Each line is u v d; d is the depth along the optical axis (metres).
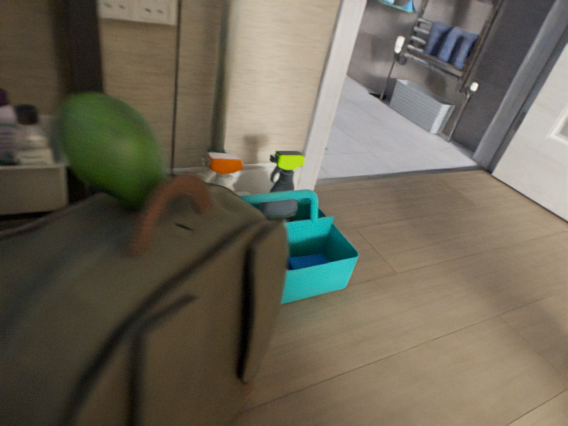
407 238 1.123
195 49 0.809
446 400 0.712
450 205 1.343
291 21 0.864
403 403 0.690
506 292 1.008
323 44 0.933
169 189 0.282
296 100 0.994
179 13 0.744
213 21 0.792
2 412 0.250
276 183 0.878
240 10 0.802
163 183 0.276
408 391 0.712
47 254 0.277
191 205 0.340
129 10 0.683
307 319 0.804
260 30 0.845
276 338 0.750
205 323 0.326
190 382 0.297
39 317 0.249
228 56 0.758
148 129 0.283
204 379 0.389
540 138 1.442
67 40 0.650
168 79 0.821
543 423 0.712
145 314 0.253
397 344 0.796
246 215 0.368
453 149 1.807
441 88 1.948
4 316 0.252
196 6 0.761
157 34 0.761
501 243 1.203
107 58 0.747
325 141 1.107
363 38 2.393
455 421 0.681
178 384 0.279
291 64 0.927
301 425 0.622
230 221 0.347
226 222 0.344
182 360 0.272
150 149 0.282
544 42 1.429
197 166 0.981
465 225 1.250
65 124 0.256
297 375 0.694
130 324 0.261
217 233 0.331
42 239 0.286
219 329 0.363
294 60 0.924
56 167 0.546
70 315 0.252
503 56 1.658
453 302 0.935
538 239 1.269
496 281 1.038
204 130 0.929
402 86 2.039
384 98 2.258
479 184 1.538
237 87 0.901
